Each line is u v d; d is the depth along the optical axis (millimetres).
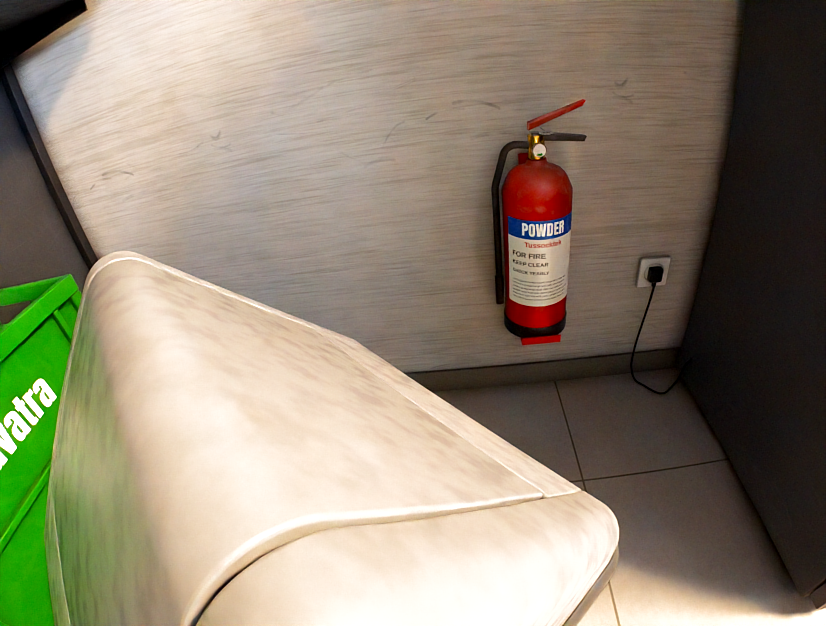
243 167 922
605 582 258
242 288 1116
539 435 1105
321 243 1032
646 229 971
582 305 1108
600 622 698
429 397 357
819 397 602
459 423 312
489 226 991
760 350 772
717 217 889
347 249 1040
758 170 715
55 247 931
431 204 965
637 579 750
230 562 86
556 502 222
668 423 1056
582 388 1217
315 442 146
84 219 999
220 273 1091
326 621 74
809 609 606
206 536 91
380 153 900
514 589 121
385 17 736
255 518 95
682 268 1027
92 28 724
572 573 167
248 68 794
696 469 926
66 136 864
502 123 851
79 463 187
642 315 1119
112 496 133
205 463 110
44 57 750
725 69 739
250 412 141
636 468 967
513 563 130
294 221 1000
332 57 783
